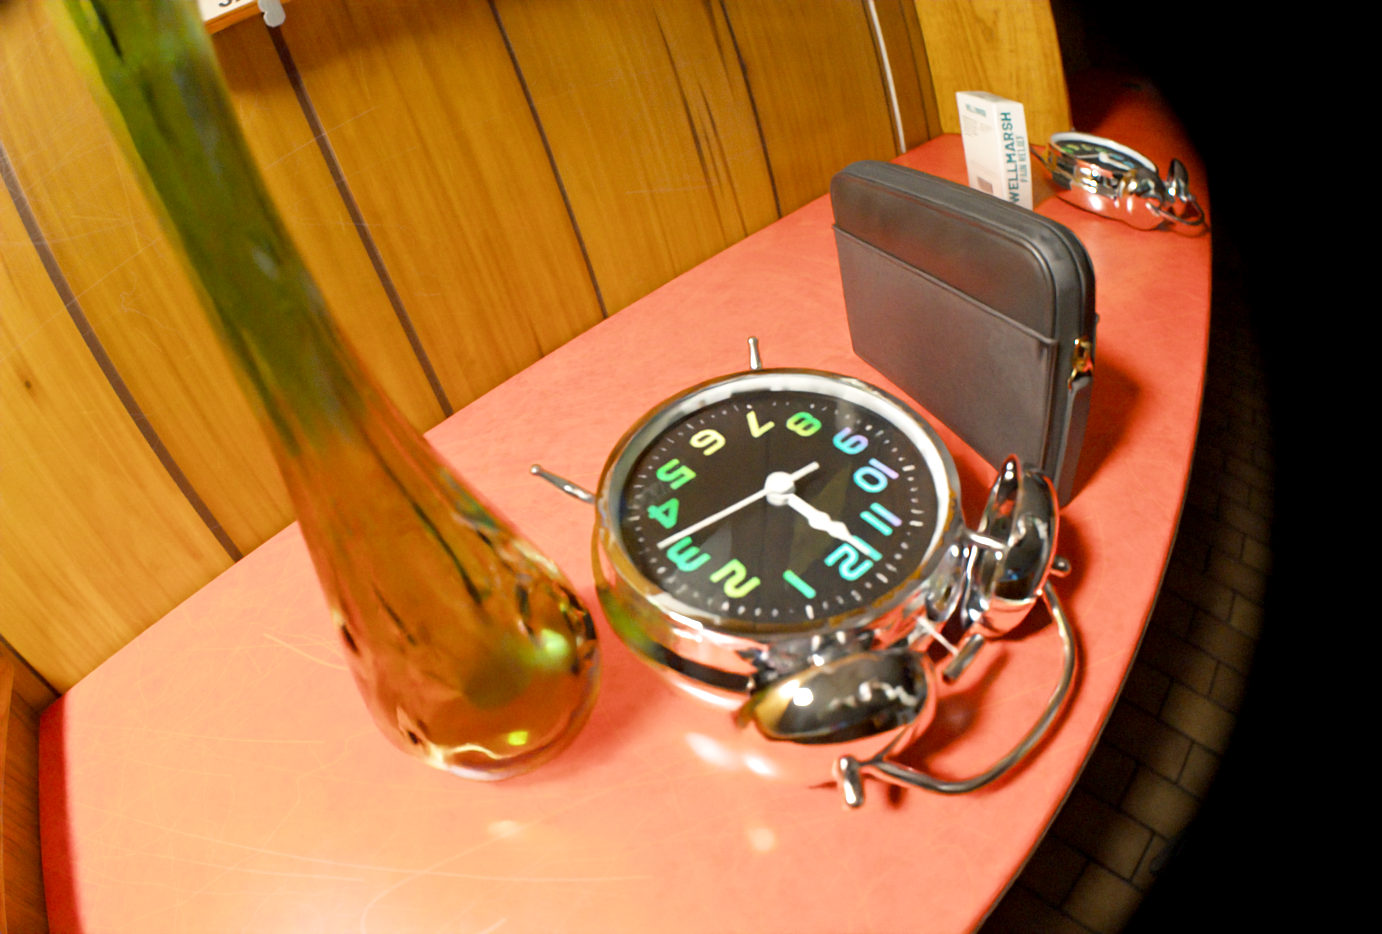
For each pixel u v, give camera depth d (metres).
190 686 0.254
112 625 0.294
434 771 0.188
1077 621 0.144
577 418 0.319
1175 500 0.151
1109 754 0.713
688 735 0.172
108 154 0.217
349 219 0.297
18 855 0.176
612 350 0.363
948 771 0.132
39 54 0.173
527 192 0.344
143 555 0.294
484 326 0.362
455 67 0.292
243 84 0.240
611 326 0.388
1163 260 0.255
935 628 0.147
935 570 0.140
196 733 0.230
